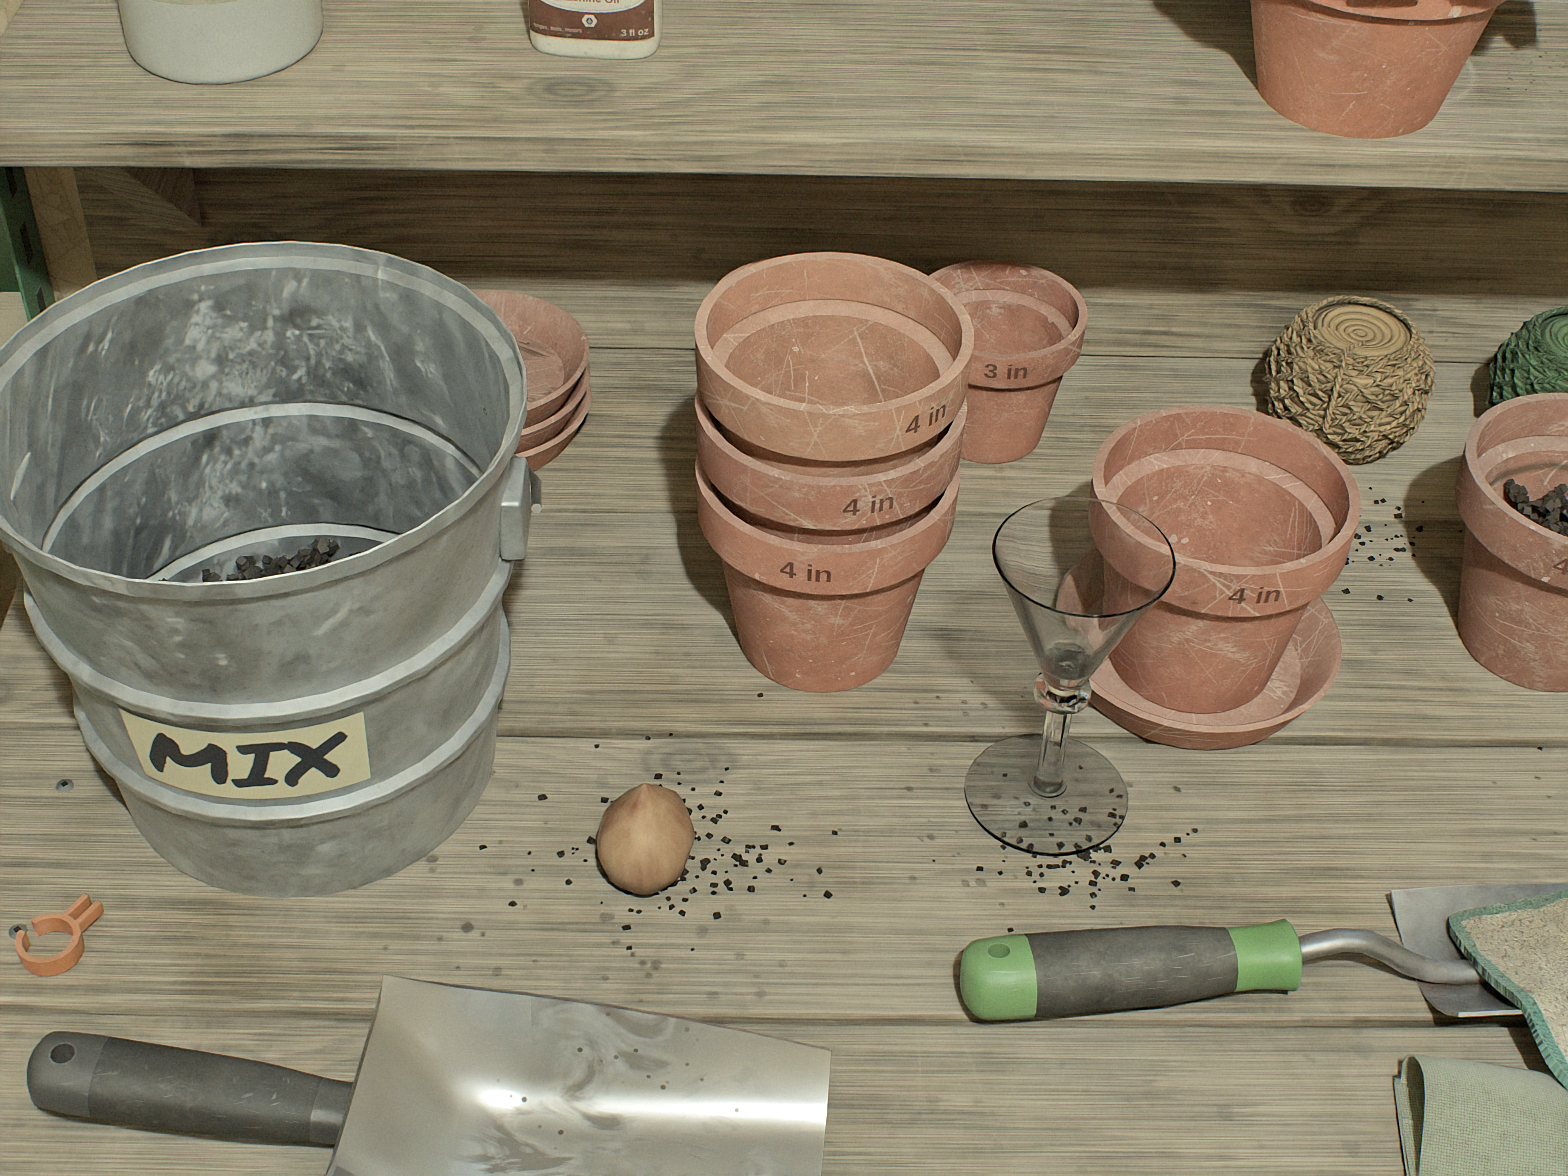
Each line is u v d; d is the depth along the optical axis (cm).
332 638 70.6
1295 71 84.7
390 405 84.0
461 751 79.2
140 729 74.1
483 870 82.1
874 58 89.9
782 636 87.1
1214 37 92.2
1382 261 104.4
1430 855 83.7
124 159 85.3
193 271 80.7
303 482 87.0
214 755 73.9
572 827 83.8
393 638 72.4
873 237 103.4
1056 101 87.5
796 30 91.7
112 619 69.4
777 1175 71.6
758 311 85.5
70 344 78.3
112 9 92.1
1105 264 104.5
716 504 83.8
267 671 70.7
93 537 81.9
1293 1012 77.8
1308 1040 76.8
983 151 85.3
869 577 83.1
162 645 69.7
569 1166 72.0
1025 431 100.3
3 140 84.6
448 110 85.9
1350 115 85.0
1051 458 102.0
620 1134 72.9
